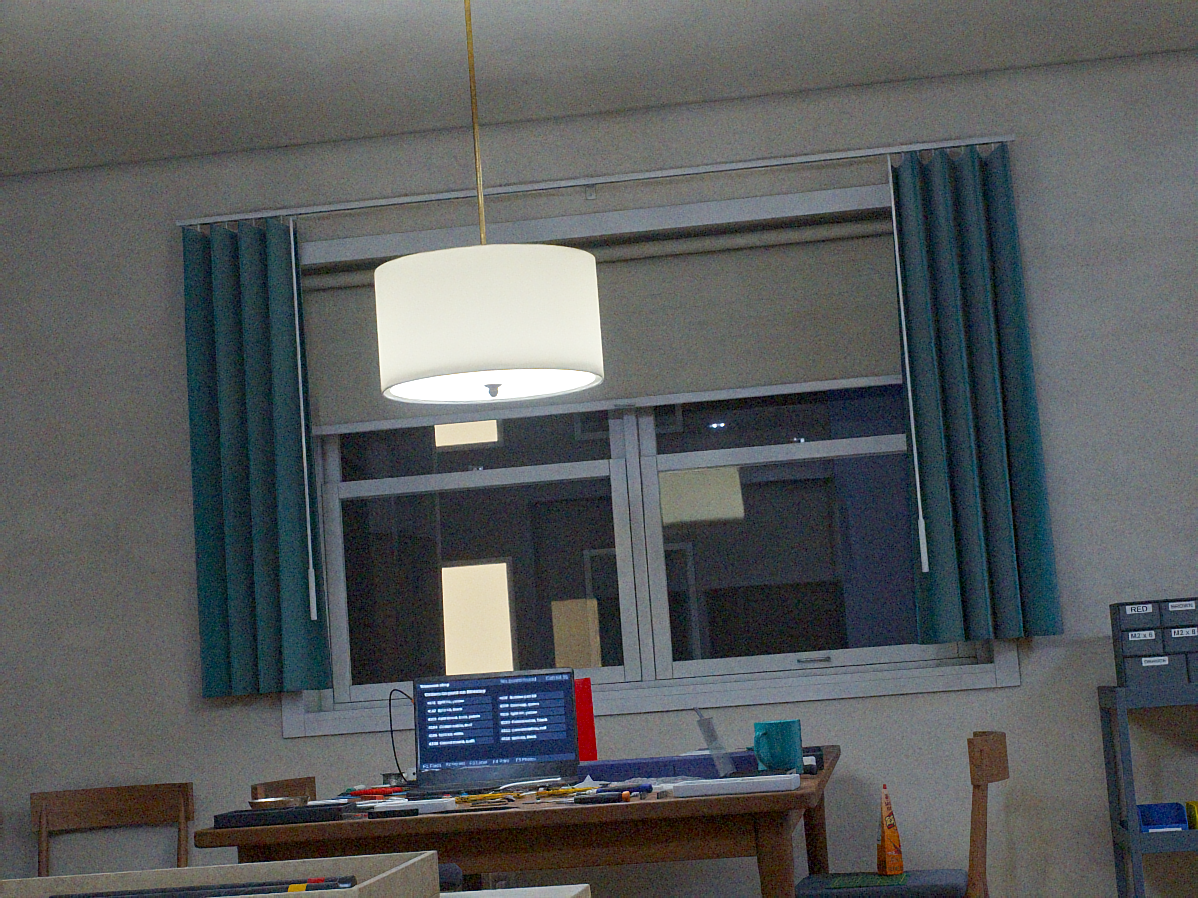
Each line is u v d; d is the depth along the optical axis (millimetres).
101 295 5811
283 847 3481
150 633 5698
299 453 5631
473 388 3859
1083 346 5450
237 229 5779
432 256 3671
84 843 5664
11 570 5766
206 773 5640
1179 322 5424
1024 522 5328
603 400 5688
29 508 5777
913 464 5428
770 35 5097
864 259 5645
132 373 5777
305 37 4856
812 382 5617
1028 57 5446
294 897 1292
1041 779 5356
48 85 5078
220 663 5551
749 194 5603
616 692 5510
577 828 3421
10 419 5810
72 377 5798
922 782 5394
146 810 5602
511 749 4191
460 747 4195
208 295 5712
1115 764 5336
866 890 4630
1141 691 4906
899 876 4824
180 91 5203
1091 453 5420
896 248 5405
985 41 5277
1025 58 5453
